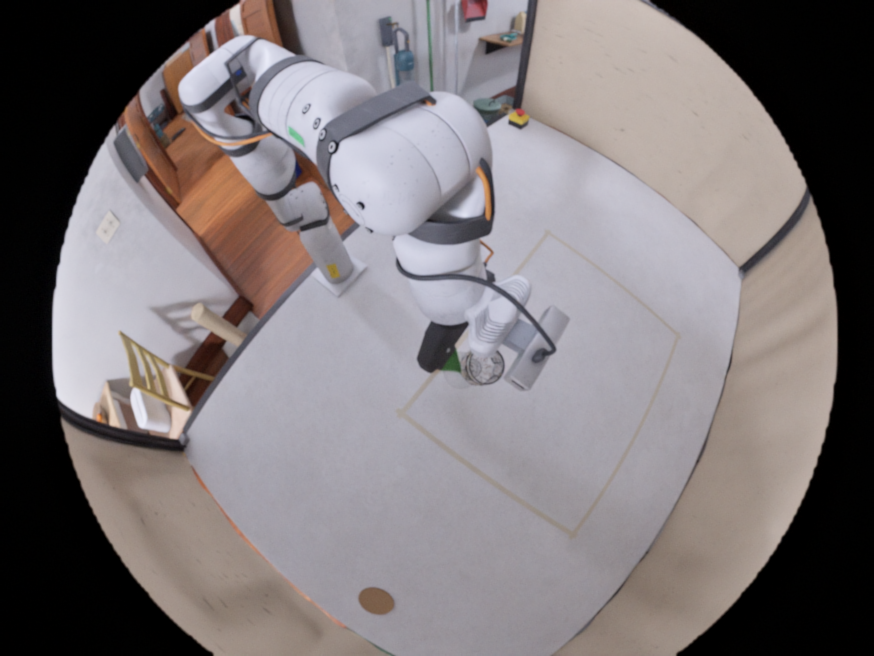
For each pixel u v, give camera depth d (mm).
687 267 905
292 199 559
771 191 526
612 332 822
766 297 671
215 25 742
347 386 778
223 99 203
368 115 136
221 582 390
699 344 808
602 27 550
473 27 1435
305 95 147
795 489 189
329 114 142
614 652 340
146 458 499
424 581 612
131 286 891
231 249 1966
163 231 934
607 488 682
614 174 1048
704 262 918
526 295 297
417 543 649
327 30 908
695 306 853
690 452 696
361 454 722
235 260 1930
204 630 184
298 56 154
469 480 702
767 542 183
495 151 1065
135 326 1008
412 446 730
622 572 591
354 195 149
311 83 145
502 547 643
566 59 791
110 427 390
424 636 547
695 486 618
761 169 507
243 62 177
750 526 298
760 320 672
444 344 355
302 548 631
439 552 641
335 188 157
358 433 739
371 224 166
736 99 363
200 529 501
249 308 1760
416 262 230
